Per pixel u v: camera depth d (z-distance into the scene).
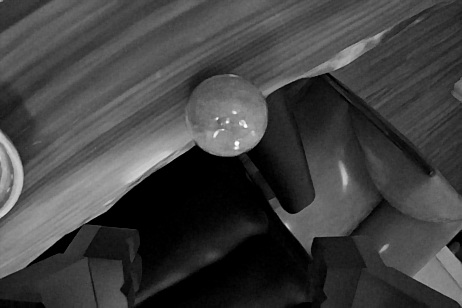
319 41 0.286
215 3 0.228
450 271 1.398
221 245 0.600
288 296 0.544
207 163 0.744
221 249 0.601
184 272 0.601
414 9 0.310
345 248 0.089
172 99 0.261
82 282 0.080
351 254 0.087
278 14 0.254
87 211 0.291
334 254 0.087
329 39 0.289
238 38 0.253
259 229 0.618
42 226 0.278
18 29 0.181
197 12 0.227
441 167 2.678
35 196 0.257
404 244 1.207
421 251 1.202
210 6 0.228
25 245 0.282
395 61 1.591
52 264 0.075
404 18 0.312
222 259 0.606
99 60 0.218
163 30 0.225
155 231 0.630
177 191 0.660
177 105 0.267
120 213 0.737
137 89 0.244
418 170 0.744
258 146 0.464
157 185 0.683
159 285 0.601
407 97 1.820
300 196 0.569
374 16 0.294
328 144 0.950
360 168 1.056
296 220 1.043
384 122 0.828
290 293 0.545
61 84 0.215
